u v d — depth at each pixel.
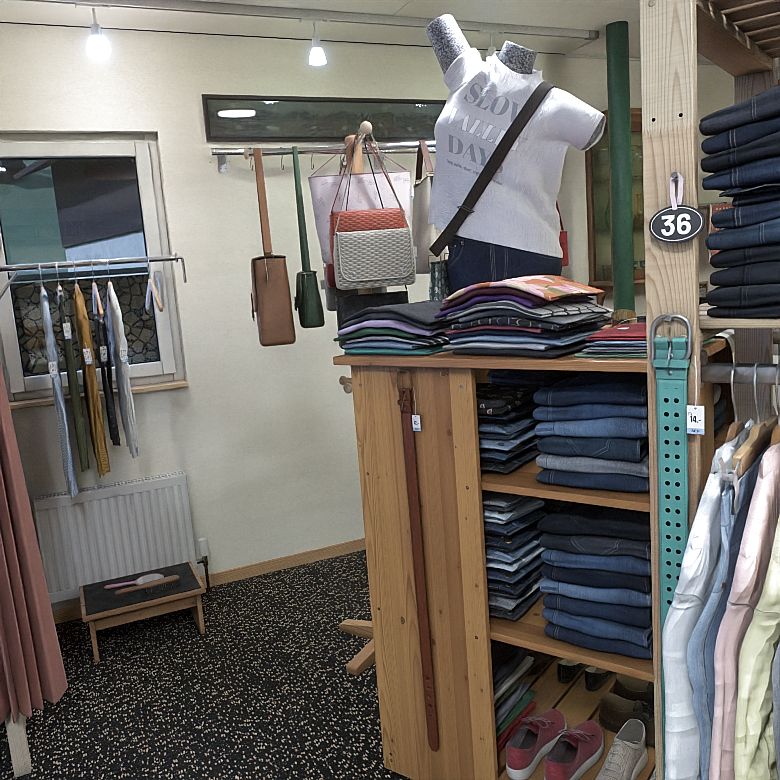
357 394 1.875
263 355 3.468
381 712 2.018
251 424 3.482
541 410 1.645
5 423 2.038
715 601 0.943
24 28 2.921
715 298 0.978
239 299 3.392
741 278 0.960
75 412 2.730
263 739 2.306
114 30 3.054
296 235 3.470
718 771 0.954
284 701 2.502
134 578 3.130
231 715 2.445
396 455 1.834
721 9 1.027
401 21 3.159
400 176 2.456
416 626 1.891
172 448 3.342
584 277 4.189
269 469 3.543
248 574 3.551
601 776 1.767
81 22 2.938
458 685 1.843
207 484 3.427
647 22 0.953
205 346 3.352
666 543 1.045
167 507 3.264
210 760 2.224
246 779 2.128
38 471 3.122
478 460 1.708
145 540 3.244
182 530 3.302
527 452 1.877
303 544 3.659
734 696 0.946
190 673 2.725
